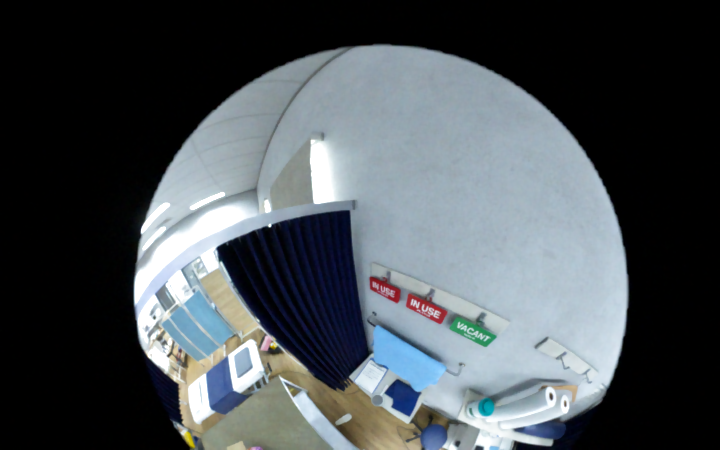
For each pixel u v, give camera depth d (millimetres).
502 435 293
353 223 613
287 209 327
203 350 1013
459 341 540
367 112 221
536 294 238
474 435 579
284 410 729
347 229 530
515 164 126
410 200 384
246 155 689
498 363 427
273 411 682
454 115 124
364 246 648
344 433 1085
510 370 387
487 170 189
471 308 417
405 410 823
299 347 535
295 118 339
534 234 186
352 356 1074
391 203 434
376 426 1203
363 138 316
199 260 2292
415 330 716
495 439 445
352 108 220
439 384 853
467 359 552
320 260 500
